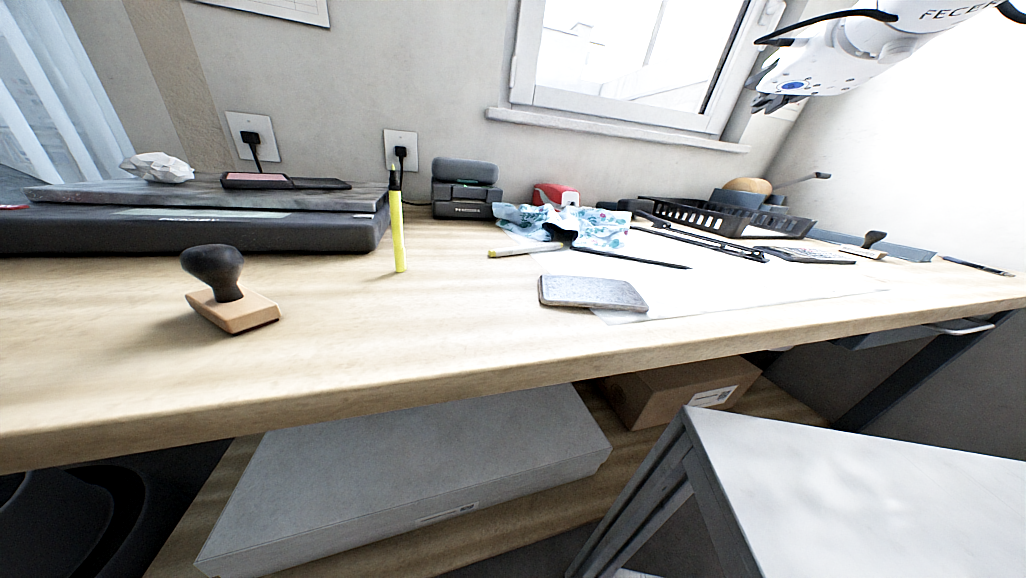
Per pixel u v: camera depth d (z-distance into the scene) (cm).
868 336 43.5
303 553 43.5
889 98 76.0
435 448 53.2
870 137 79.3
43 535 40.7
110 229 25.6
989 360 62.9
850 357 83.7
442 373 16.8
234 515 41.3
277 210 34.3
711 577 60.9
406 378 16.2
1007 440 61.0
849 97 83.1
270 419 14.8
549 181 82.4
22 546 38.7
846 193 84.0
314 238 30.8
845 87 33.1
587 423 61.4
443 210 53.6
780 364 100.4
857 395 82.4
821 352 89.9
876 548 19.7
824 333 28.6
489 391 18.6
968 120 64.9
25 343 16.0
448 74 62.9
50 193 28.2
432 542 49.1
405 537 49.4
